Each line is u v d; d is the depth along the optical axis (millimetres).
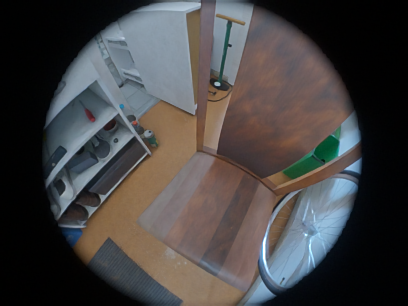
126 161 868
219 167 589
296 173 945
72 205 728
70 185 617
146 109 1239
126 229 853
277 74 287
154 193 954
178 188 545
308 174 390
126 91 1331
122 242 819
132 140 852
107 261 757
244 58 288
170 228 468
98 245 798
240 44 1032
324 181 798
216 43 1157
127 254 793
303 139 340
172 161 1051
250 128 406
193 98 1026
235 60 1171
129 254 793
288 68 268
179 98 1104
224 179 569
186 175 569
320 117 290
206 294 720
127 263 765
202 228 481
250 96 345
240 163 588
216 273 416
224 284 746
